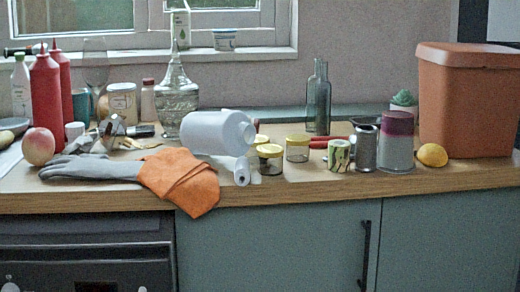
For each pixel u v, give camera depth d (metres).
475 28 1.601
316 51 1.533
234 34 1.510
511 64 1.006
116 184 0.942
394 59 1.568
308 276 1.049
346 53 1.546
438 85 1.062
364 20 1.529
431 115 1.114
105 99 1.401
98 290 0.870
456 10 1.577
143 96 1.405
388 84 1.584
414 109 1.254
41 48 1.087
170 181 0.919
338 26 1.524
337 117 1.400
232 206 0.950
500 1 1.602
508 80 1.023
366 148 0.985
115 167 0.968
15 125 1.320
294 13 1.551
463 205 1.059
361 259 1.055
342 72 1.558
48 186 0.927
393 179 0.978
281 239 1.022
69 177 0.976
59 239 0.924
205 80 1.513
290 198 0.960
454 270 1.095
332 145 0.998
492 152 1.069
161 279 0.880
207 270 1.018
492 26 1.618
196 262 1.011
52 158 1.091
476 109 1.036
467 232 1.076
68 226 0.965
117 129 1.133
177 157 1.012
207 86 1.518
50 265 0.850
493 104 1.036
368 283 1.072
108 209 0.923
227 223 1.000
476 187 1.008
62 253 0.881
